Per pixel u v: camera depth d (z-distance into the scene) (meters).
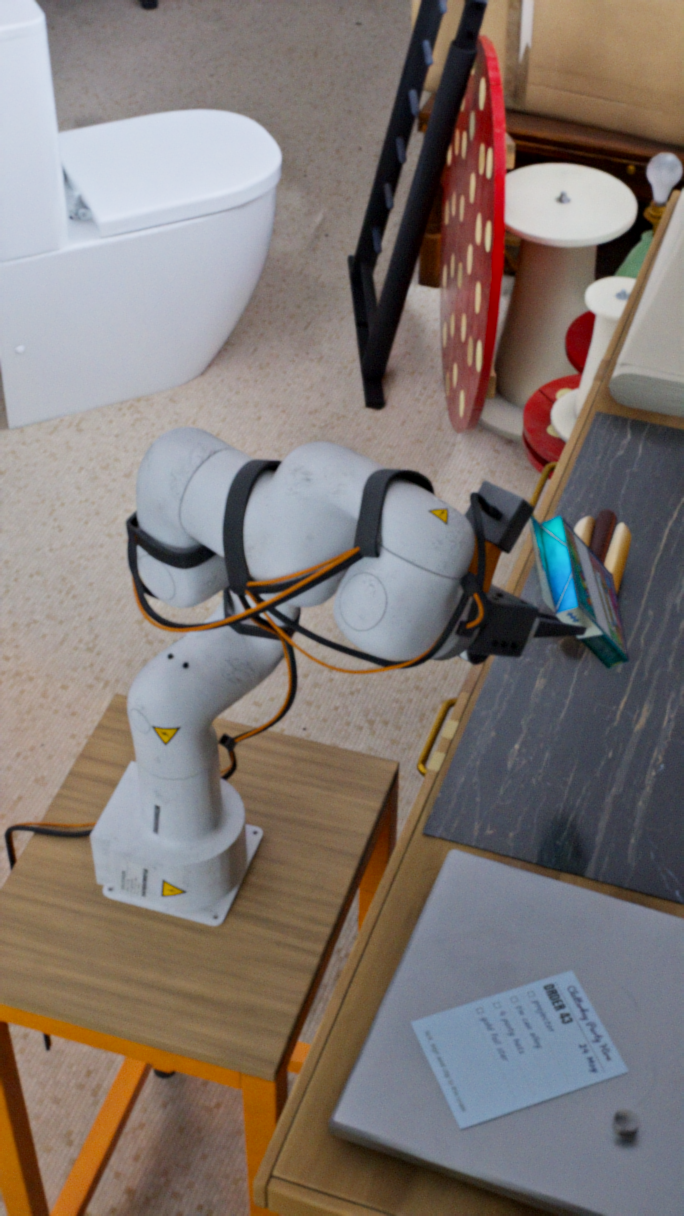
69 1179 2.191
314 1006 2.543
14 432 3.523
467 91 3.361
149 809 1.707
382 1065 1.420
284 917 1.760
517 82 3.612
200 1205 2.315
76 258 3.300
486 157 3.110
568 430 2.992
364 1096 1.399
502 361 3.541
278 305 3.870
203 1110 2.417
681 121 3.517
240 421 3.560
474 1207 1.368
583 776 1.693
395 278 3.471
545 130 3.596
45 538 3.288
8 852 1.871
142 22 4.892
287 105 4.548
